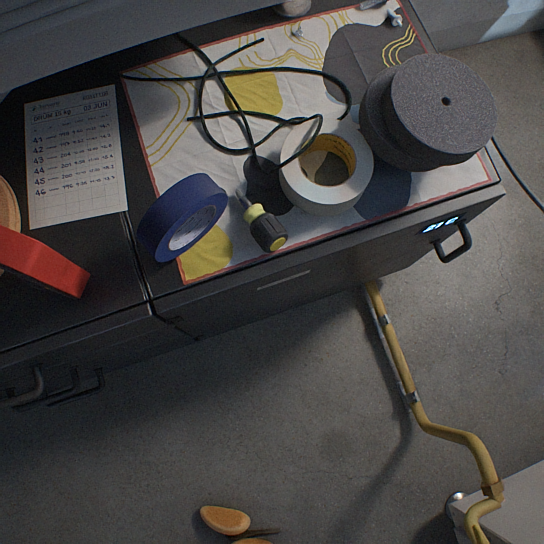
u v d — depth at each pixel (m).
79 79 0.717
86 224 0.674
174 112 0.706
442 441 1.194
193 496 1.163
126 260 0.665
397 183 0.689
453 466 1.182
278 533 1.149
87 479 1.166
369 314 1.251
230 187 0.685
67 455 1.176
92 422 1.192
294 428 1.197
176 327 0.857
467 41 1.380
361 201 0.683
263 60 0.724
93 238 0.670
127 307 0.655
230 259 0.666
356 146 0.644
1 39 0.446
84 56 0.522
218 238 0.671
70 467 1.171
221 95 0.712
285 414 1.203
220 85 0.715
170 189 0.555
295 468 1.179
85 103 0.708
